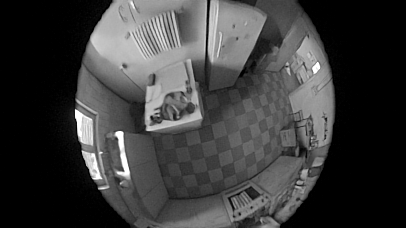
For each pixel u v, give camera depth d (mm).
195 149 1381
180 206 767
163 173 1205
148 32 444
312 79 629
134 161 641
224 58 929
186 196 1079
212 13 489
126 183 375
